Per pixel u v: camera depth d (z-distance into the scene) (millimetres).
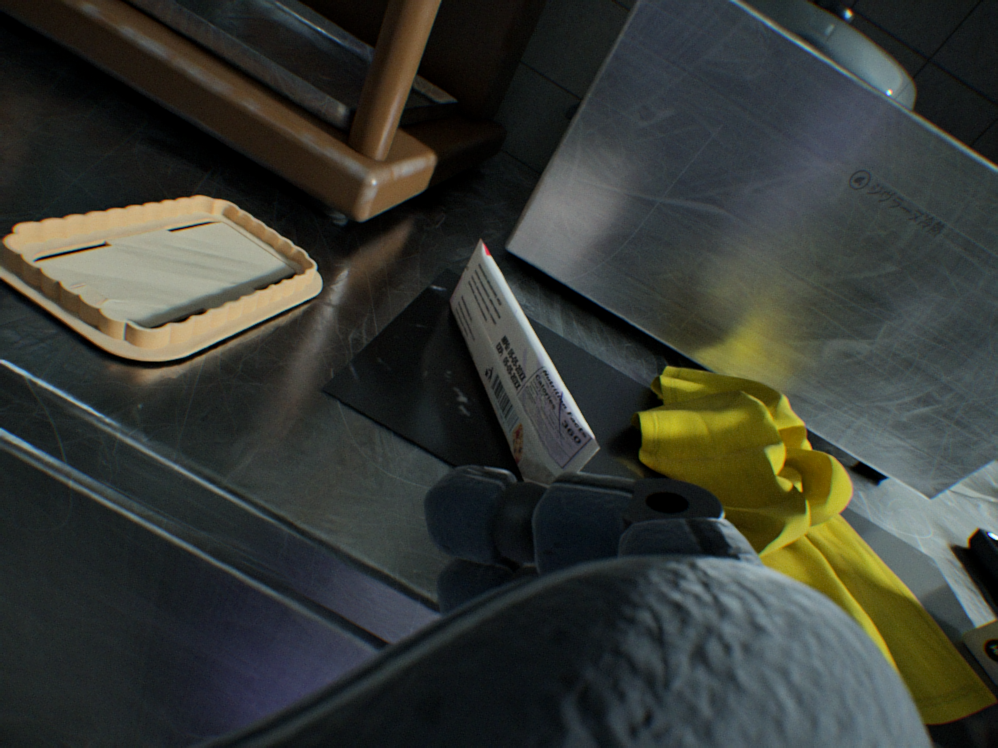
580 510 81
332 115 298
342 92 362
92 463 168
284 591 182
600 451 264
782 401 316
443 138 406
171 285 206
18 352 159
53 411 158
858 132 296
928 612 299
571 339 350
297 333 225
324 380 211
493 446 228
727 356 383
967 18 509
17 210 202
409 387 231
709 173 324
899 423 379
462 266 355
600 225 356
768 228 332
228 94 278
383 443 201
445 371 253
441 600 102
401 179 317
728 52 291
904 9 517
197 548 180
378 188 290
